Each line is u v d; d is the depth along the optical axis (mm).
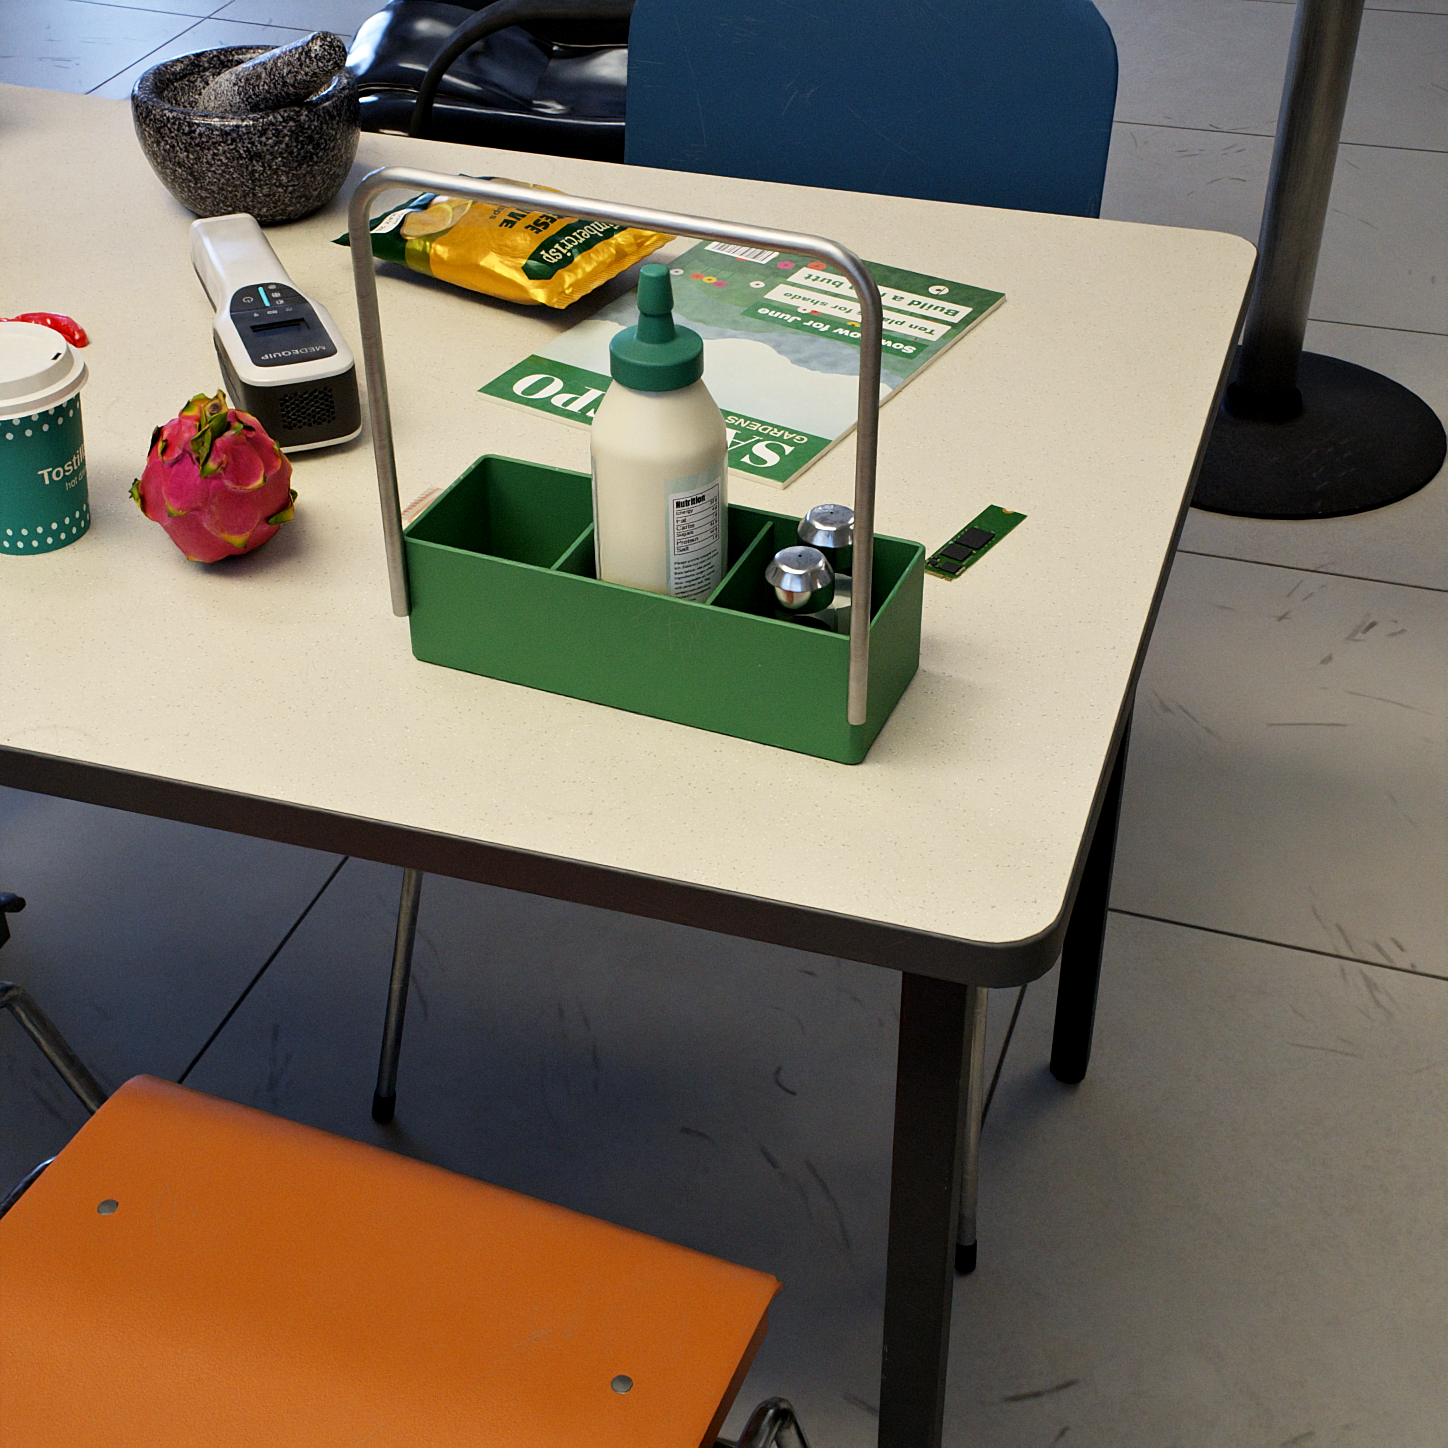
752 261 1438
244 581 1132
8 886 2088
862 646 951
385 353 1343
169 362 1333
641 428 967
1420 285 3135
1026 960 908
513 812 974
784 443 1238
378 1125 1832
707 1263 1142
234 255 1314
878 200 1529
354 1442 1061
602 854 950
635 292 1401
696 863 944
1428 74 3806
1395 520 2615
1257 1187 1773
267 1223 1165
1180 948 2004
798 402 1278
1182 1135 1818
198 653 1078
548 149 2186
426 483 1214
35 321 1356
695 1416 1065
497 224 1387
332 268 1443
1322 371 2881
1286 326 2679
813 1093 1857
